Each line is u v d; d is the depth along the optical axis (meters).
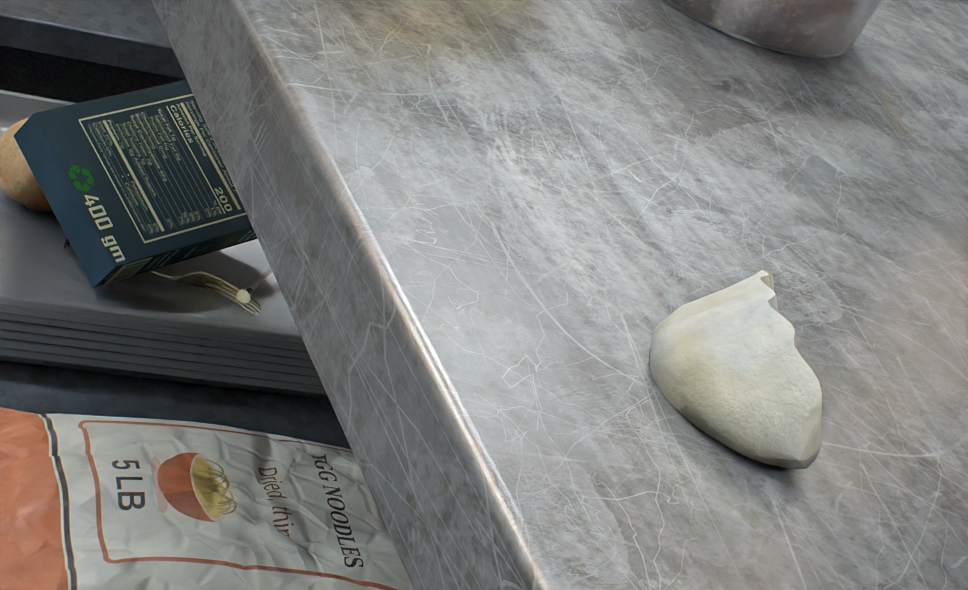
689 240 0.591
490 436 0.464
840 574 0.466
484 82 0.637
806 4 0.745
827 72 0.758
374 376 0.506
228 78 0.624
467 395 0.476
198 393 1.660
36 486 1.381
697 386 0.498
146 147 1.688
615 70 0.685
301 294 0.553
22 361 1.600
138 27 2.262
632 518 0.456
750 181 0.644
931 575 0.479
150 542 1.346
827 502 0.491
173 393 1.648
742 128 0.680
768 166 0.660
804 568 0.463
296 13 0.632
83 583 1.313
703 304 0.520
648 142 0.642
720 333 0.506
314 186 0.555
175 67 2.265
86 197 1.630
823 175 0.670
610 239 0.573
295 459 1.472
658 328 0.519
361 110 0.588
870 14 0.771
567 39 0.694
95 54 2.229
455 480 0.462
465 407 0.471
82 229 1.631
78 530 1.353
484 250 0.541
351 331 0.521
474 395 0.477
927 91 0.780
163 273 1.684
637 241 0.578
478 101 0.623
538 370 0.497
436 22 0.666
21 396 1.573
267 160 0.587
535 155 0.604
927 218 0.669
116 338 1.597
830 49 0.766
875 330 0.583
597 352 0.515
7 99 1.824
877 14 0.842
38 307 1.562
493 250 0.543
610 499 0.459
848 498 0.496
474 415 0.469
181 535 1.358
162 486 1.393
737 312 0.507
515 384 0.487
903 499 0.505
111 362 1.607
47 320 1.572
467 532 0.453
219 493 1.408
